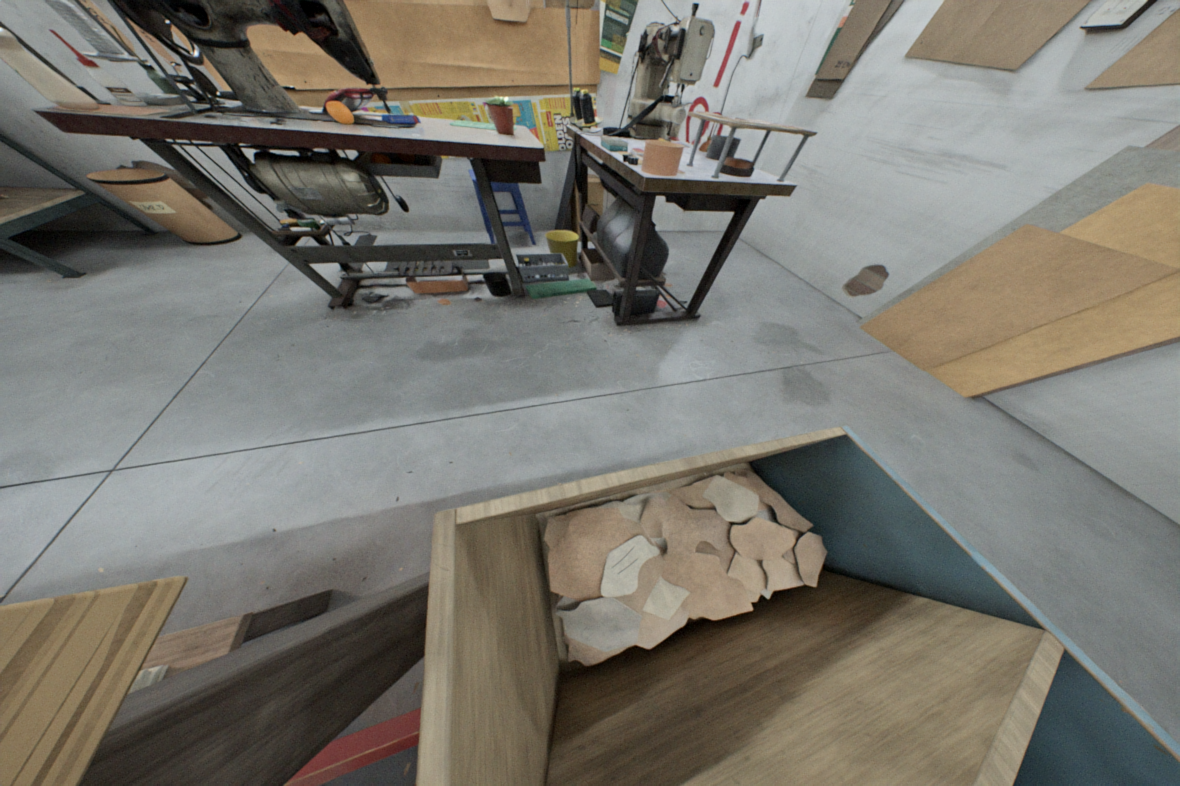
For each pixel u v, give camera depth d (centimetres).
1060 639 17.8
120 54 71.4
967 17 108.2
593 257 180.7
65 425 82.0
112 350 101.5
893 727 14.5
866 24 133.4
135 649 6.4
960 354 127.4
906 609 23.6
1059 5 91.3
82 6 68.1
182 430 84.3
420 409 97.2
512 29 124.1
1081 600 76.5
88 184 138.3
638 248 98.9
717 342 140.0
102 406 86.9
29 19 98.7
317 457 82.7
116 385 92.2
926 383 133.9
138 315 114.4
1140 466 99.3
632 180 78.6
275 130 68.6
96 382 92.3
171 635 44.2
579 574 26.6
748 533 30.4
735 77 158.2
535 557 29.4
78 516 67.7
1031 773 20.8
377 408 95.8
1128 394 97.9
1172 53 78.6
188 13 67.6
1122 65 84.8
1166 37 78.7
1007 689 15.0
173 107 72.8
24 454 75.7
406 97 136.0
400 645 19.7
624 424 101.2
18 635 5.2
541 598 27.2
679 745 16.5
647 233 94.1
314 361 107.1
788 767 13.9
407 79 130.4
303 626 17.8
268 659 12.4
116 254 141.4
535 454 90.0
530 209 198.9
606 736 18.5
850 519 29.7
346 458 83.3
